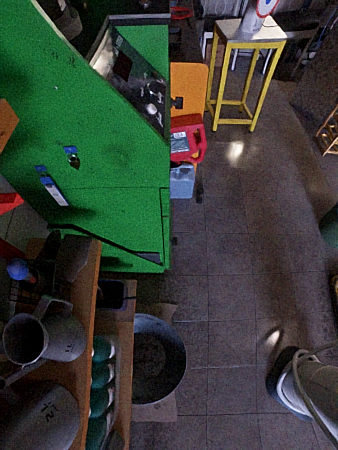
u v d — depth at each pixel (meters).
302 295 1.262
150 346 1.162
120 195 0.586
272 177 1.650
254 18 1.095
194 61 0.917
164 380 1.036
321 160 1.741
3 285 0.513
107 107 0.333
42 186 0.542
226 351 1.155
